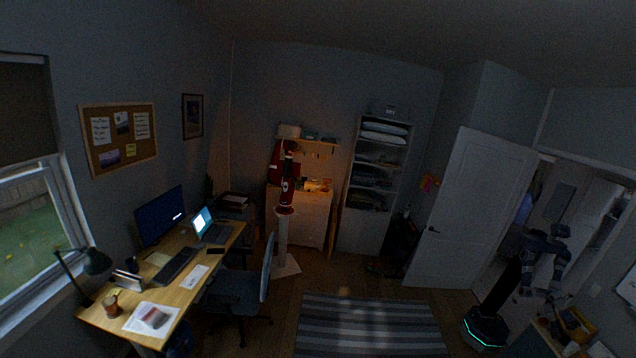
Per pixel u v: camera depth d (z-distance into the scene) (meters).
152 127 1.406
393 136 2.474
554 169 2.933
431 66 2.321
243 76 2.514
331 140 2.675
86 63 0.769
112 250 1.175
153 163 1.507
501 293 1.768
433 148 2.584
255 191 3.203
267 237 2.997
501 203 2.085
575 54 0.921
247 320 1.860
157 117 1.445
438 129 2.488
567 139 1.475
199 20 1.577
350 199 2.811
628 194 2.075
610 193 1.940
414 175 3.031
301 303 2.166
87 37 0.722
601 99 1.131
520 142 1.902
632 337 0.751
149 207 1.277
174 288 1.214
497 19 0.955
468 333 1.832
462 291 2.620
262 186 3.166
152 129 1.411
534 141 1.869
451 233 2.256
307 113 2.716
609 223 2.443
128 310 0.974
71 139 0.800
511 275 1.673
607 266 1.035
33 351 0.588
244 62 2.437
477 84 1.733
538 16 0.769
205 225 1.813
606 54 0.754
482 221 2.186
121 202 1.230
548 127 1.687
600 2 0.481
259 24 1.803
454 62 1.951
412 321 2.108
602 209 2.040
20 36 0.431
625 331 0.804
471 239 2.287
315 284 2.463
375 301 2.330
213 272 1.476
